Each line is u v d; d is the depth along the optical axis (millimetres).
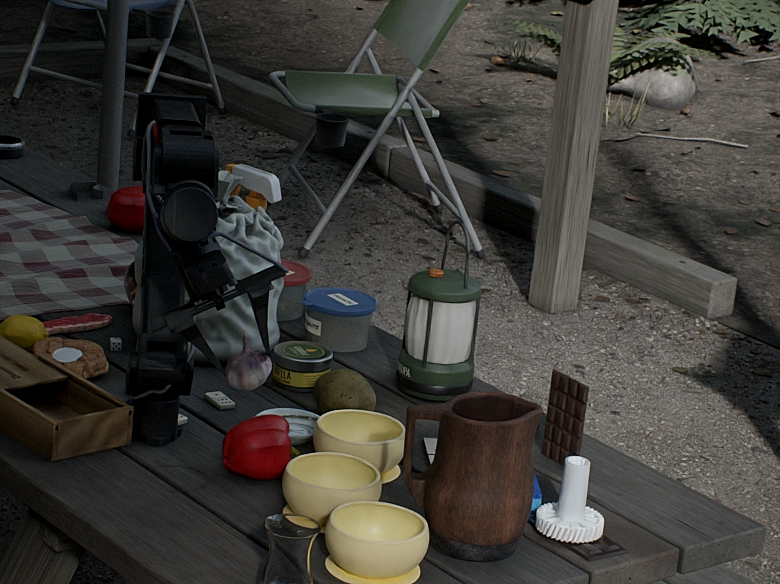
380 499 2715
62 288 3351
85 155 6911
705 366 5593
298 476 2680
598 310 5939
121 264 3495
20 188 3854
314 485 2587
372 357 3203
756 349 5757
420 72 6010
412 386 3051
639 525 2730
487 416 2618
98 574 4123
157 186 2532
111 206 3646
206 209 2474
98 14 7594
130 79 7951
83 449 2753
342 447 2734
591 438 2984
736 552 2736
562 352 5584
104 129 4903
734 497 4790
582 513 2652
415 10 6372
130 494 2655
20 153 4029
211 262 2470
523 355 5533
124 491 2662
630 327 5831
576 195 5786
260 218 3106
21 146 4026
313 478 2693
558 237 5807
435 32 6132
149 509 2620
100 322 3200
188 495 2679
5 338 3054
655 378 5469
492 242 6455
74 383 2872
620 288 6151
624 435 5075
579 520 2652
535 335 5691
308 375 3030
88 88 7754
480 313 5817
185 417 2887
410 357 3056
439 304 3015
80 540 2588
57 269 3437
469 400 2604
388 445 2742
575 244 5842
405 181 6924
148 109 2762
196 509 2633
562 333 5728
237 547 2543
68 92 7668
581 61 5659
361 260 6157
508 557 2592
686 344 5740
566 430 2868
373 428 2842
